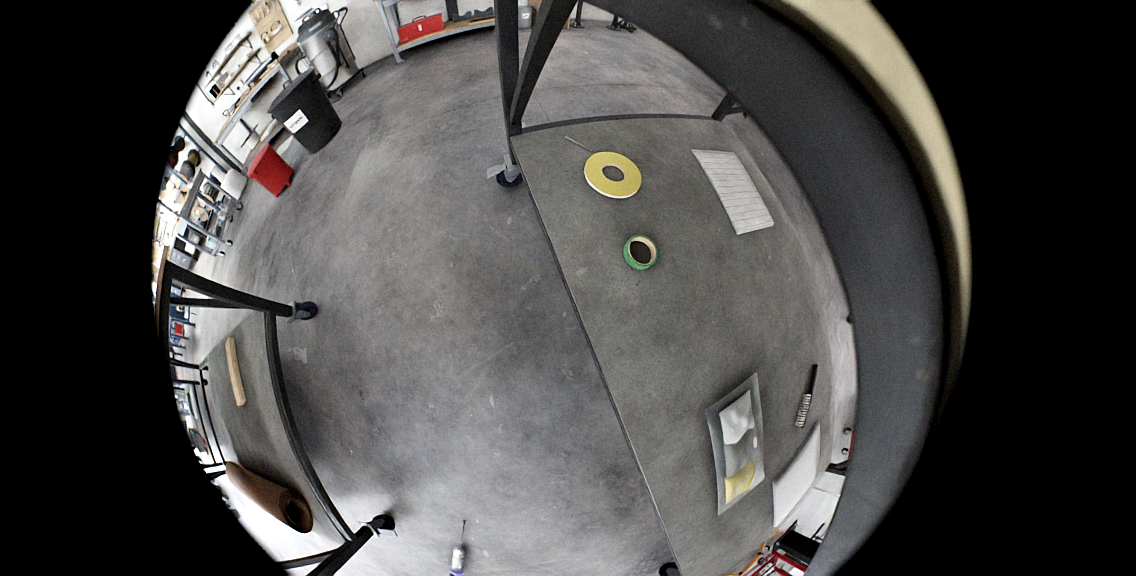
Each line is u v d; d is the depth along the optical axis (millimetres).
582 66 1434
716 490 416
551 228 616
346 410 633
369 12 812
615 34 1859
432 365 764
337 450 545
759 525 320
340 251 843
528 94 432
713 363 546
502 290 876
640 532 580
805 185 51
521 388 778
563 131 731
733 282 625
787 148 52
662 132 791
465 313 837
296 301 727
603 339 545
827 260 1167
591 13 1934
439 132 1094
